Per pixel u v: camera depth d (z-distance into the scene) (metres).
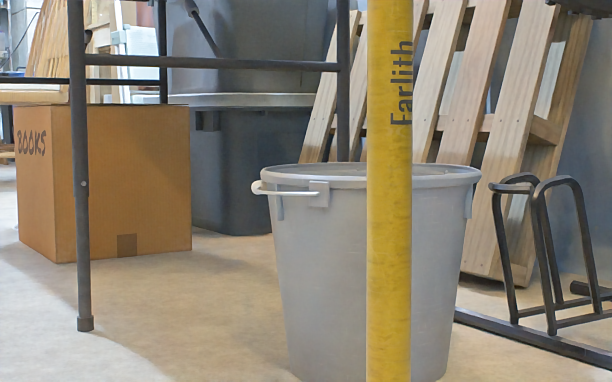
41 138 1.860
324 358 0.977
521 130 1.502
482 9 1.683
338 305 0.952
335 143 2.002
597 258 1.624
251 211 2.202
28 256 1.904
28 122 1.962
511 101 1.543
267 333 1.233
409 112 0.620
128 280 1.627
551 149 1.560
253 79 2.178
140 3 3.980
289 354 1.043
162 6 2.180
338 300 0.951
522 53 1.553
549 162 1.556
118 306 1.409
